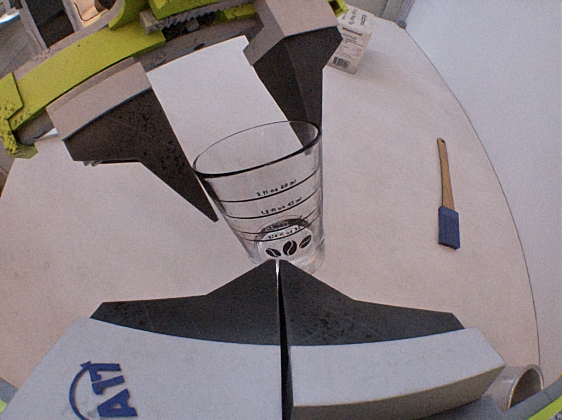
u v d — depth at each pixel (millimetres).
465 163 385
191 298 54
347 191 323
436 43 496
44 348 192
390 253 295
